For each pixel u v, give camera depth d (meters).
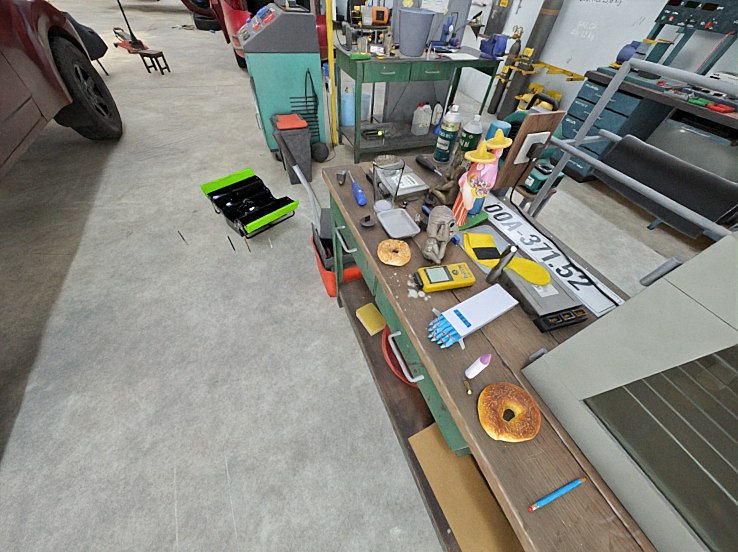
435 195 0.859
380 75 2.135
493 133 0.786
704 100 1.910
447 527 0.854
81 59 2.361
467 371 0.477
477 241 0.716
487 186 0.704
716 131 1.853
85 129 2.374
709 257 0.238
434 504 0.888
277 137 0.935
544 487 0.388
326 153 2.622
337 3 8.356
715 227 0.748
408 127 2.980
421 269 0.615
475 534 0.682
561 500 0.379
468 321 0.538
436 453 0.789
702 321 0.253
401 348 0.668
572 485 0.387
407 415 1.059
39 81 1.840
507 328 0.560
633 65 0.929
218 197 1.851
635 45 2.227
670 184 1.021
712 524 0.360
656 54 2.218
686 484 0.388
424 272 0.610
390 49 2.186
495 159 0.613
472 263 0.679
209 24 6.345
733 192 0.893
